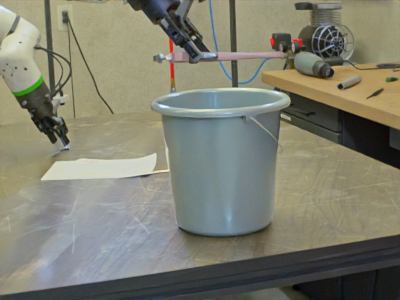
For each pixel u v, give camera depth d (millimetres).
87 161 2422
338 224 1764
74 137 2775
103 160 2427
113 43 3823
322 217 1817
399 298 3091
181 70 3944
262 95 1831
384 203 1896
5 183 2214
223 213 1689
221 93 1873
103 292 1508
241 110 1615
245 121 1641
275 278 1630
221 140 1644
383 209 1852
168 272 1540
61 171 2319
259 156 1679
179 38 1664
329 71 3114
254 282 1615
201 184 1680
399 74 3189
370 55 3903
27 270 1565
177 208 1752
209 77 3992
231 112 1610
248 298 2880
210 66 3983
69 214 1915
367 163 2269
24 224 1851
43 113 2469
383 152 2950
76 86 3810
